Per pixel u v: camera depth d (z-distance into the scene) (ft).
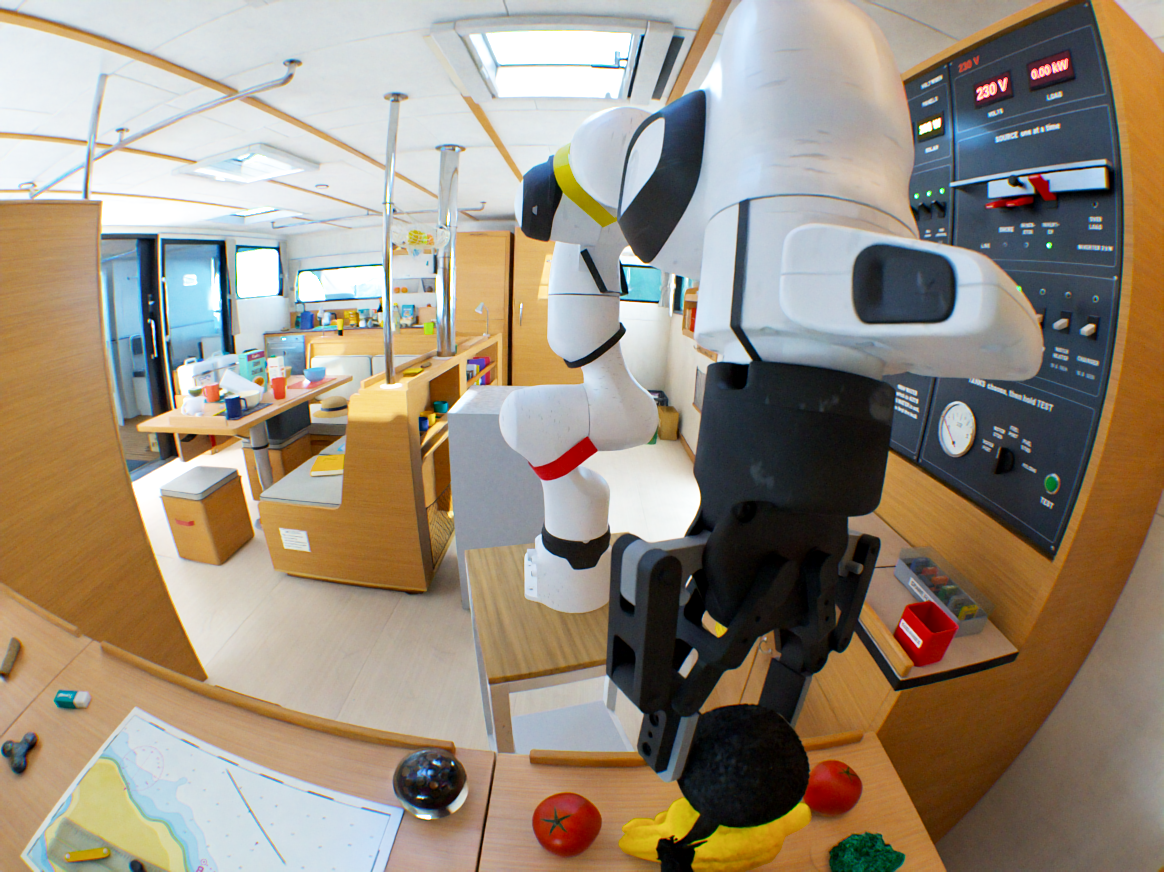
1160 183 0.735
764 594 0.493
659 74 3.779
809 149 0.422
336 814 1.116
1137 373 1.007
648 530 8.579
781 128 0.435
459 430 5.243
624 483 10.629
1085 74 0.780
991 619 1.657
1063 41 0.802
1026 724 1.672
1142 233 0.827
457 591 6.505
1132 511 1.213
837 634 0.639
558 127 5.744
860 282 0.366
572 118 5.371
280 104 3.837
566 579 2.577
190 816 0.898
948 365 0.403
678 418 13.656
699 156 0.573
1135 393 1.034
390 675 4.802
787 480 0.458
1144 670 1.100
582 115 5.248
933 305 0.309
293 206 9.706
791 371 0.454
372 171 7.561
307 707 4.105
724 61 0.502
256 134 4.552
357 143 5.806
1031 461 1.519
